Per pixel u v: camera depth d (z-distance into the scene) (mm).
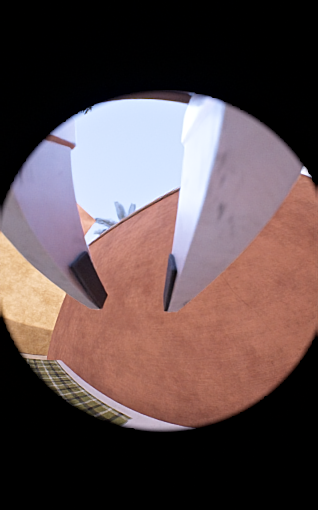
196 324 338
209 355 263
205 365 250
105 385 320
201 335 309
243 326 263
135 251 799
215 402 169
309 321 156
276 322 216
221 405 157
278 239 330
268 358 177
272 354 177
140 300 516
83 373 397
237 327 270
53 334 797
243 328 260
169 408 200
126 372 332
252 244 386
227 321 295
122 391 284
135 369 328
